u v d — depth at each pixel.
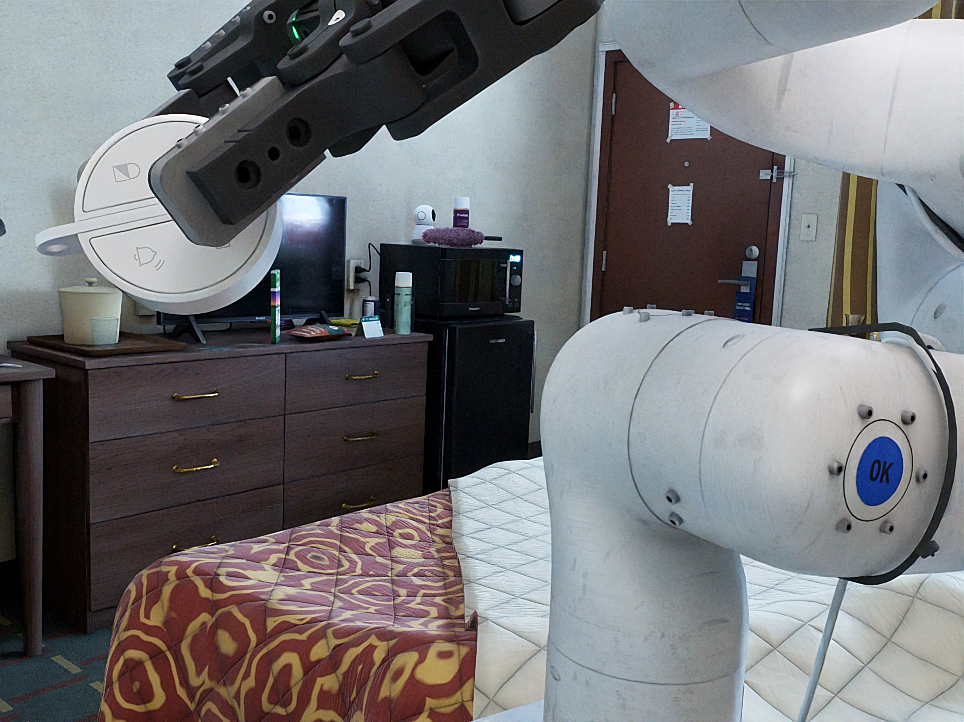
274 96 0.214
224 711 1.257
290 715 1.174
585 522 0.429
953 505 0.366
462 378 3.511
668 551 0.429
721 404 0.354
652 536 0.429
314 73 0.213
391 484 3.378
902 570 0.367
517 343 3.737
